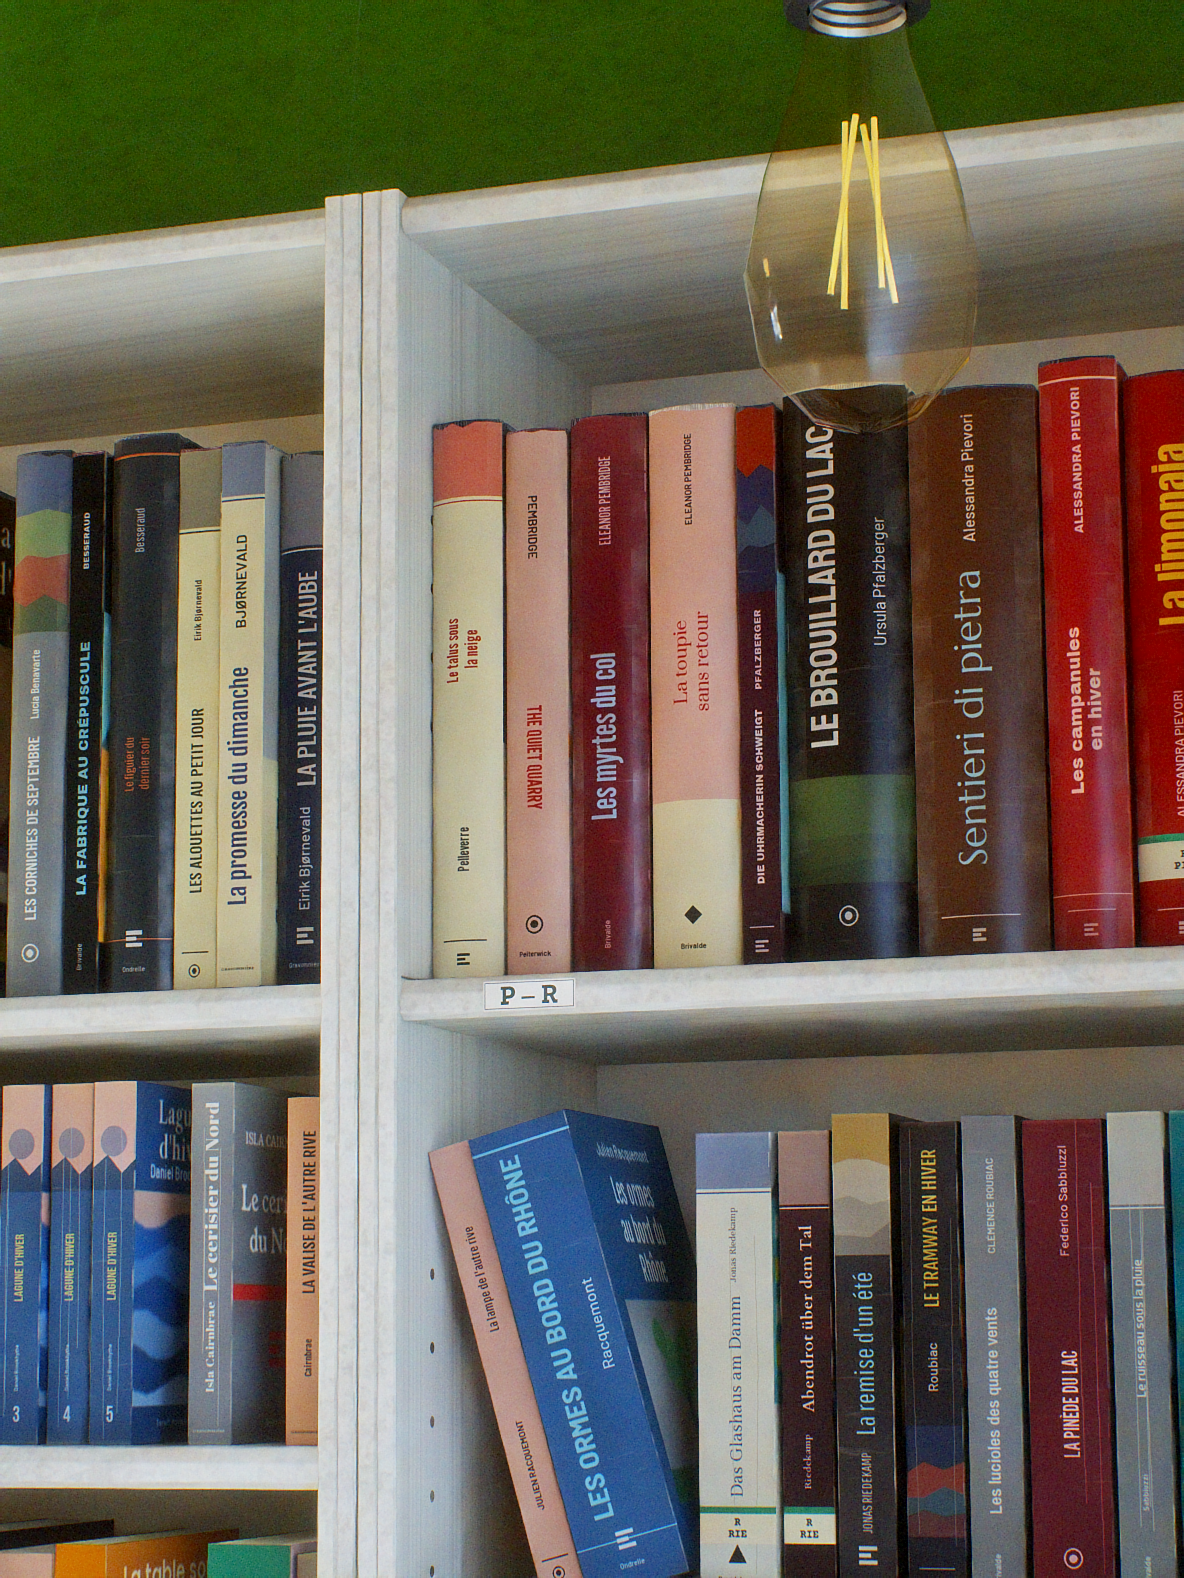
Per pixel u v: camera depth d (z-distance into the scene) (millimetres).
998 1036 1573
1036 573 1443
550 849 1496
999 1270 1400
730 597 1488
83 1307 1537
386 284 1523
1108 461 1439
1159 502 1431
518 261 1572
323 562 1513
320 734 1541
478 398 1613
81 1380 1532
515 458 1530
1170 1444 1365
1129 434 1445
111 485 1595
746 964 1457
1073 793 1419
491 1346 1468
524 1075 1618
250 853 1532
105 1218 1534
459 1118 1533
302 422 1830
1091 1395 1381
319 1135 1506
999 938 1417
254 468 1560
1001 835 1423
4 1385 1541
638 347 1709
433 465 1546
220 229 1560
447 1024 1496
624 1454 1434
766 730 1469
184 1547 1581
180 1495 1759
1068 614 1432
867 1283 1413
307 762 1540
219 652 1557
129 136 1903
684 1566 1419
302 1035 1543
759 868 1461
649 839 1487
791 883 1464
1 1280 1549
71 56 1924
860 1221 1418
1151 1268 1378
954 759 1435
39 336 1683
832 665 1464
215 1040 1565
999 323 1673
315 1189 1503
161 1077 1775
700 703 1480
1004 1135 1408
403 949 1481
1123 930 1407
